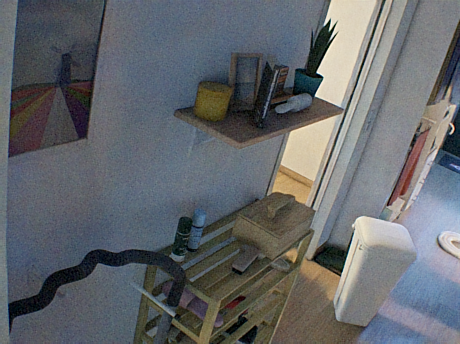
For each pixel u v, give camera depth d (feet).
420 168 13.502
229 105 4.805
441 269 12.290
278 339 8.744
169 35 4.036
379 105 10.216
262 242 5.853
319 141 14.198
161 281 5.904
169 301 5.078
